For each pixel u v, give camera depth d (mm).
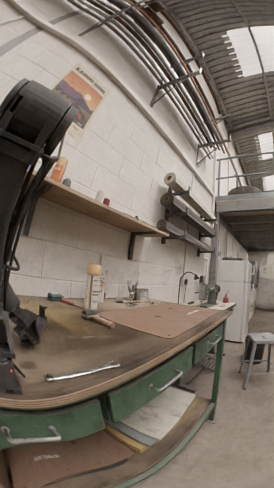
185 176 2259
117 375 258
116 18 517
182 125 2173
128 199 1343
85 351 318
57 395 138
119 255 1254
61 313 540
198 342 681
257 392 1248
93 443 313
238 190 3375
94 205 818
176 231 1717
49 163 118
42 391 126
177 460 441
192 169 2400
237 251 5298
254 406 1034
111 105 1072
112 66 960
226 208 3099
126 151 1290
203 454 514
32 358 197
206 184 2826
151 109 1538
